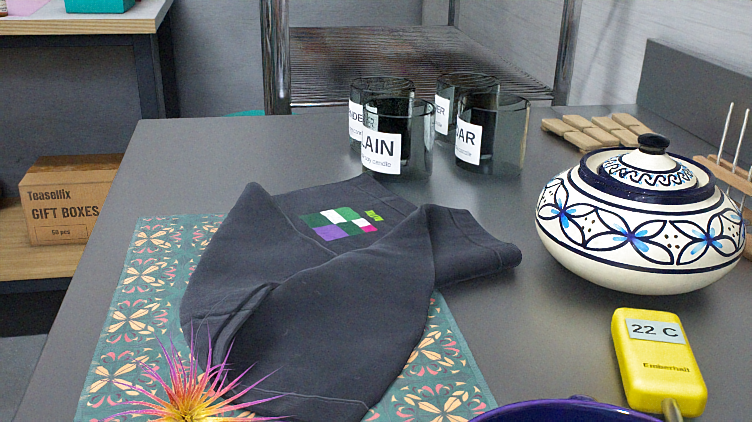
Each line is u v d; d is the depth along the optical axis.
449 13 1.516
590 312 0.492
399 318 0.465
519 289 0.518
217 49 2.153
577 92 1.197
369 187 0.677
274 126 0.859
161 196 0.659
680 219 0.472
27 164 2.195
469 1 1.744
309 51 1.262
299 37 1.374
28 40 1.559
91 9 1.567
